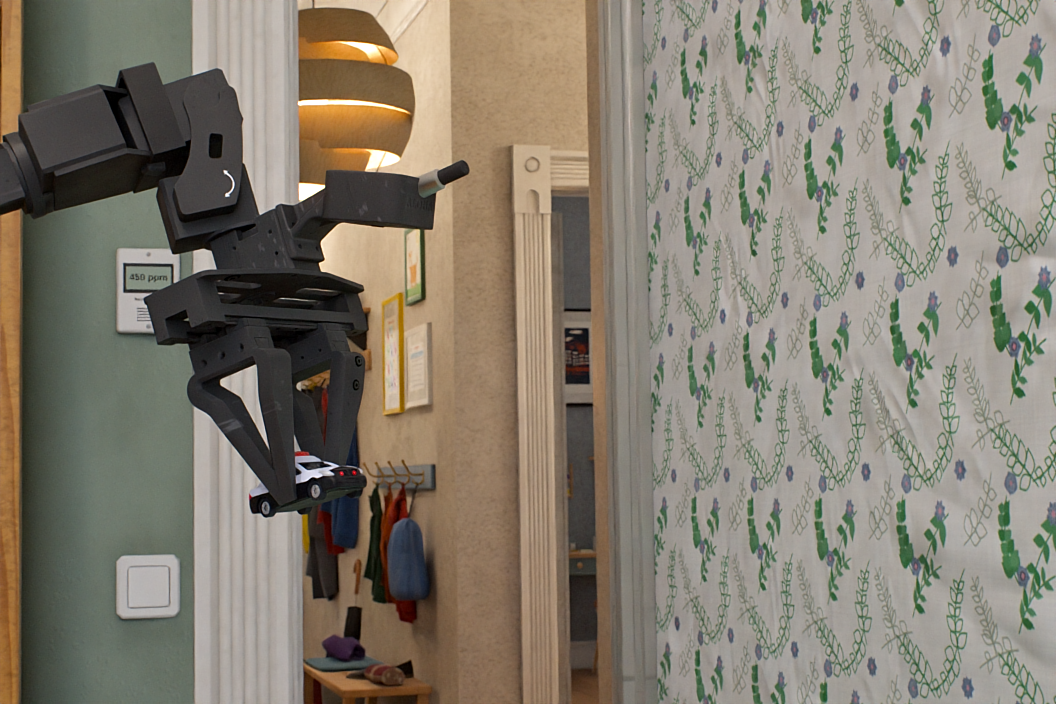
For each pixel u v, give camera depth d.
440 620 6.424
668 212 1.859
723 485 1.703
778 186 1.573
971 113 1.239
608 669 4.533
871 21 1.392
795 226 1.536
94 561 2.317
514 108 6.348
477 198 6.286
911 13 1.327
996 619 1.204
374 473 7.691
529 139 6.354
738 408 1.665
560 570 7.715
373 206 0.882
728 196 1.691
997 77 1.204
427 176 0.892
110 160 0.897
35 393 2.313
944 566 1.275
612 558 1.915
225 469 2.352
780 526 1.567
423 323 6.722
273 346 0.902
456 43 6.309
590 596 11.120
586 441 11.189
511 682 6.187
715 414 1.724
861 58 1.410
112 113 0.898
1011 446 1.185
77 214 2.345
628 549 1.892
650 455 1.907
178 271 2.356
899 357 1.345
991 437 1.211
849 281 1.430
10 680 1.959
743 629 1.652
